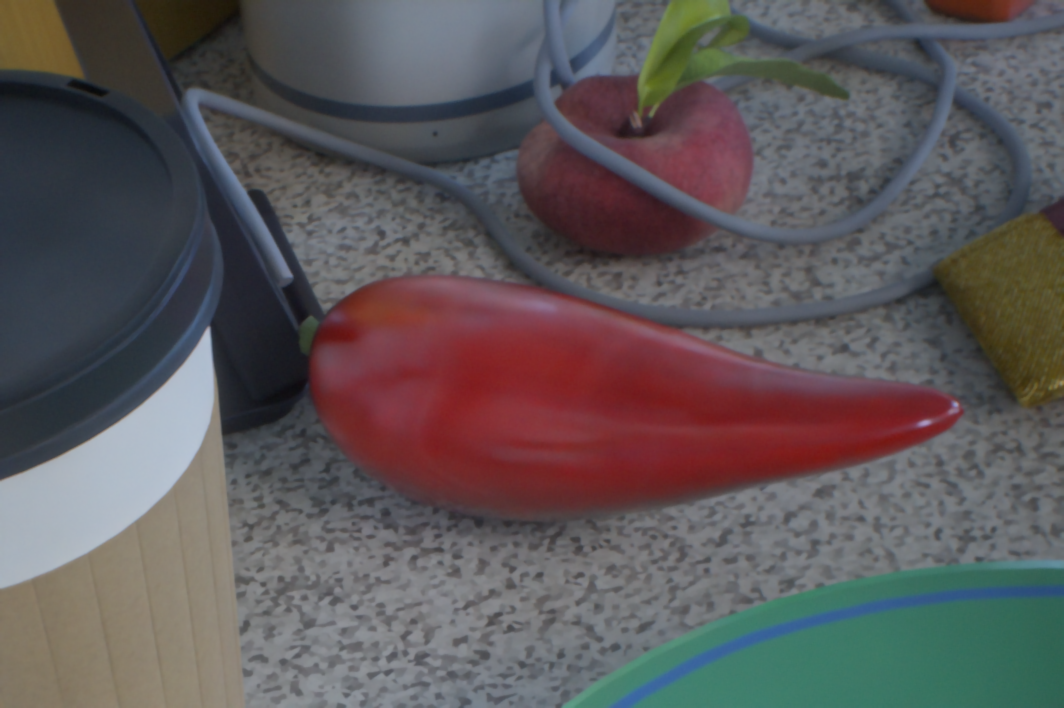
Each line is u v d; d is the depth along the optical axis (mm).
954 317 525
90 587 330
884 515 480
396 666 467
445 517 498
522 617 472
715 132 540
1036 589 406
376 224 583
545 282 550
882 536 476
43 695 340
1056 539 468
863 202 563
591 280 554
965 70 599
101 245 324
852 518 481
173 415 327
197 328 322
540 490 462
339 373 480
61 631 333
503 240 563
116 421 311
